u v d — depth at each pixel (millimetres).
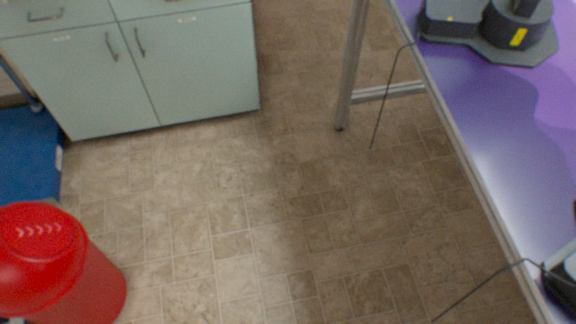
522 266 713
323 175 1839
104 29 1402
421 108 2017
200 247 1681
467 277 1601
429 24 947
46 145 1838
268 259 1651
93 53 1473
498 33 924
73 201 1796
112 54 1444
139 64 1554
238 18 1472
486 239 1677
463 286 1584
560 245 719
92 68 1526
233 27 1499
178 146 1930
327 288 1589
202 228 1723
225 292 1589
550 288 678
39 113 1921
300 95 2071
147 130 1980
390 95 1810
